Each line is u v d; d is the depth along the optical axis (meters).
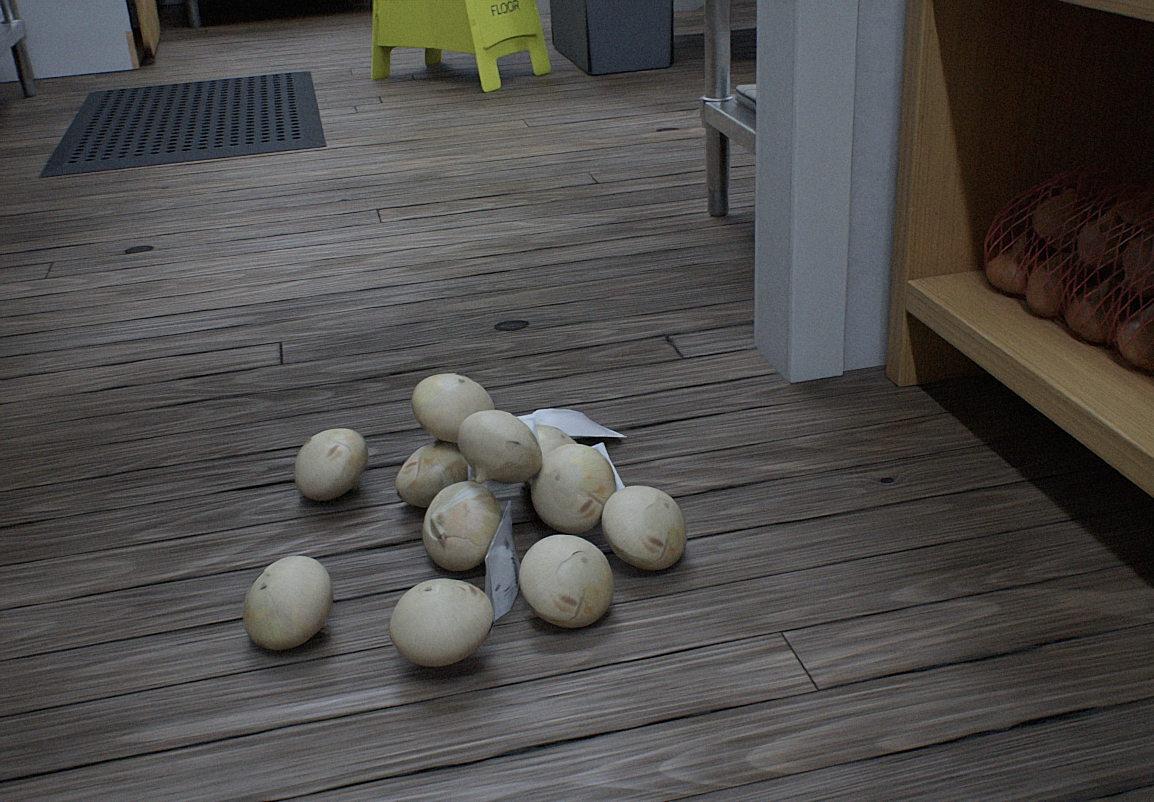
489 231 2.126
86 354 1.728
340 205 2.314
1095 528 1.198
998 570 1.144
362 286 1.915
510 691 1.026
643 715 0.990
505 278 1.913
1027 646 1.042
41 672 1.083
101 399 1.590
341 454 1.289
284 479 1.373
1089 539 1.182
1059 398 1.164
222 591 1.181
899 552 1.179
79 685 1.063
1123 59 1.382
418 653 1.013
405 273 1.958
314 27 4.242
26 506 1.349
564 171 2.442
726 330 1.683
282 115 2.981
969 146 1.383
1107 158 1.430
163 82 3.495
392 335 1.731
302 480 1.297
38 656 1.104
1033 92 1.373
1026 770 0.913
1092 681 0.998
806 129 1.388
